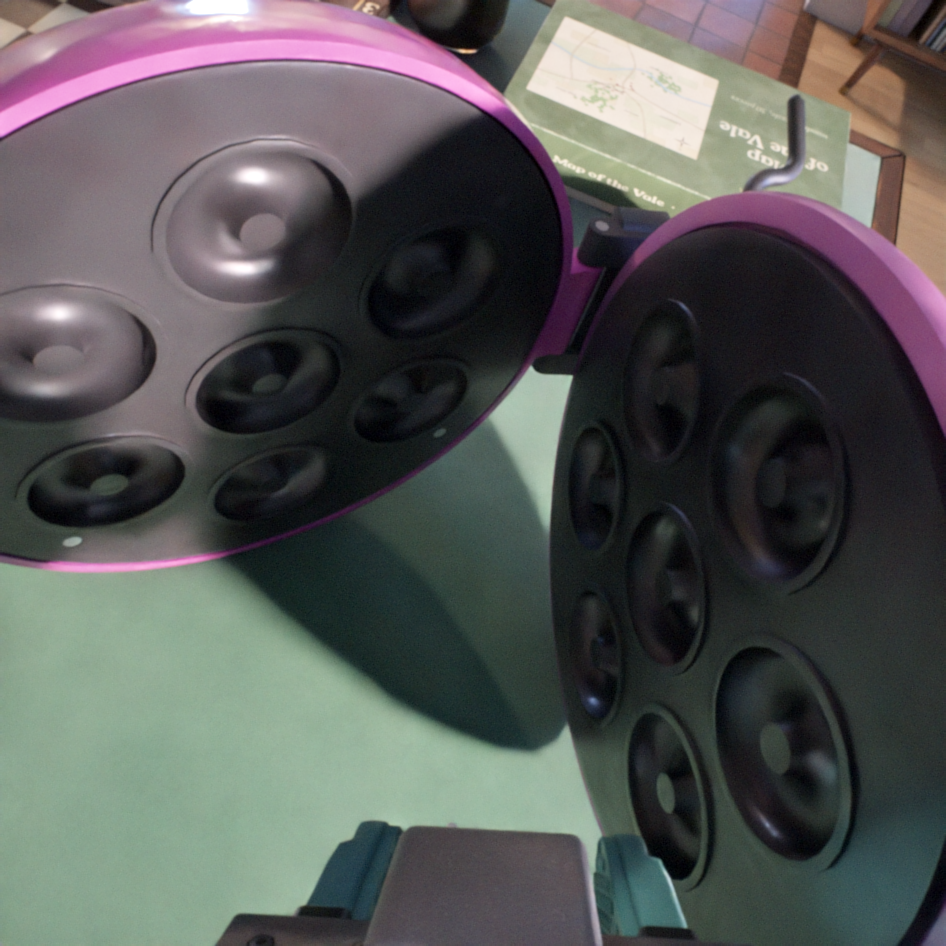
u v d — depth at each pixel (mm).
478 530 374
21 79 146
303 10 167
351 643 333
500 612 355
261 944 127
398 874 111
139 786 289
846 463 159
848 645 159
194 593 329
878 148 628
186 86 156
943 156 2041
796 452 185
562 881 110
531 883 110
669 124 506
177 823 286
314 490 327
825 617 166
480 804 312
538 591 365
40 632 308
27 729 290
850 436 159
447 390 318
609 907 160
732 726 208
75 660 306
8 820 275
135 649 313
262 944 127
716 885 209
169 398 233
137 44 149
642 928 144
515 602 359
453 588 356
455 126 197
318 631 332
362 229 212
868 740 154
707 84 540
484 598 357
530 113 478
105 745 293
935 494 138
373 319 250
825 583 167
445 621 347
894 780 147
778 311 183
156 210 177
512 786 318
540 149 217
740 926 198
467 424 339
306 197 205
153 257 187
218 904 276
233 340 225
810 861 169
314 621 334
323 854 291
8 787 280
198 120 163
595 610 313
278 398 272
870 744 153
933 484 138
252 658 321
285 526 340
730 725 208
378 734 317
